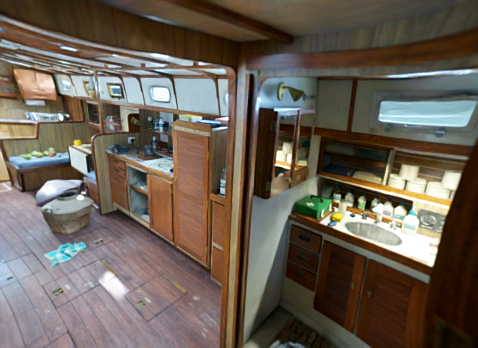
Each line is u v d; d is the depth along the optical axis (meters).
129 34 0.789
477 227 0.734
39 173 4.218
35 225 3.261
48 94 5.124
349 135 1.797
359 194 2.213
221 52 1.084
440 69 0.734
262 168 1.390
